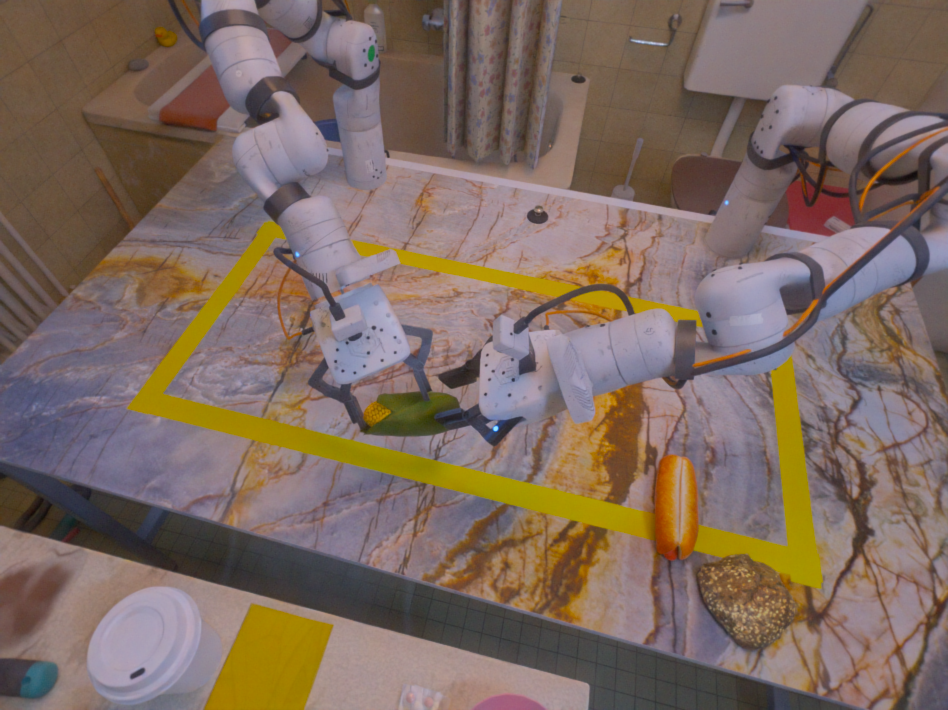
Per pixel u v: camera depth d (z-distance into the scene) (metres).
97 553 0.632
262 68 0.591
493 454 0.825
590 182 2.424
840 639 0.681
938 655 0.673
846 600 0.710
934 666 0.666
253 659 0.568
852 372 0.936
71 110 1.810
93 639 0.469
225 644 0.578
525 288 1.038
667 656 1.376
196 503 0.767
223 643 0.578
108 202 2.034
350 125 1.086
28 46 1.629
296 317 0.980
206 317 0.975
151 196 2.093
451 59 1.402
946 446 0.852
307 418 0.855
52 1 1.674
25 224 1.731
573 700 0.555
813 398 0.901
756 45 1.733
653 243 1.126
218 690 0.551
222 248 1.085
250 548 1.512
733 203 1.023
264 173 0.600
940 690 0.650
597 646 1.386
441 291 1.028
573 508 0.776
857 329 0.996
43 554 0.629
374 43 0.999
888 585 0.722
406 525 0.755
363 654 0.575
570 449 0.833
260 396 0.877
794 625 0.690
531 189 1.231
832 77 1.825
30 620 0.586
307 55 2.183
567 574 0.721
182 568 1.476
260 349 0.935
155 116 1.794
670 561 0.735
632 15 1.873
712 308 0.487
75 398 0.866
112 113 1.822
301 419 0.853
